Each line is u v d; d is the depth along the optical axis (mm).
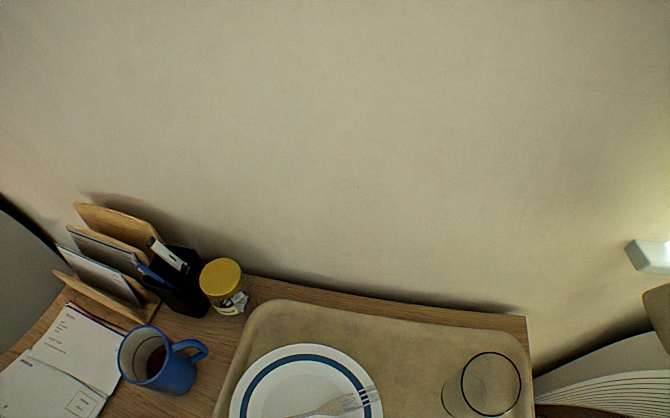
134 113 298
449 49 190
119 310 391
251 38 215
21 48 251
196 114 284
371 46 203
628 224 252
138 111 295
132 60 244
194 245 501
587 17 141
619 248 281
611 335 457
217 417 303
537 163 238
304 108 256
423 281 421
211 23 208
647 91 160
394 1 175
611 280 329
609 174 219
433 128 242
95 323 391
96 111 306
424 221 328
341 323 414
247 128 285
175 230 478
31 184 534
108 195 455
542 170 241
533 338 513
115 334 382
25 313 728
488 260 354
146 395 327
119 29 218
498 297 415
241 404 316
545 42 163
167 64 244
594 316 412
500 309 442
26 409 296
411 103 230
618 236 269
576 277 342
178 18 207
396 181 295
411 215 325
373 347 389
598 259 305
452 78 206
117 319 410
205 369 366
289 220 381
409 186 296
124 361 289
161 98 276
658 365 340
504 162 247
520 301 413
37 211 668
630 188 221
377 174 293
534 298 400
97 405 301
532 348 556
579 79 172
